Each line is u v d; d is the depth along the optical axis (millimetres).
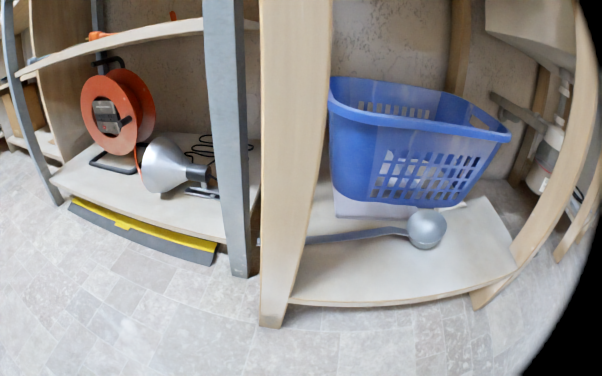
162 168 492
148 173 483
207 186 546
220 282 452
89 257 473
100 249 505
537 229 125
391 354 236
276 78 138
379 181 456
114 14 766
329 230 369
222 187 342
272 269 232
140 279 441
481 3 380
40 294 316
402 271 264
